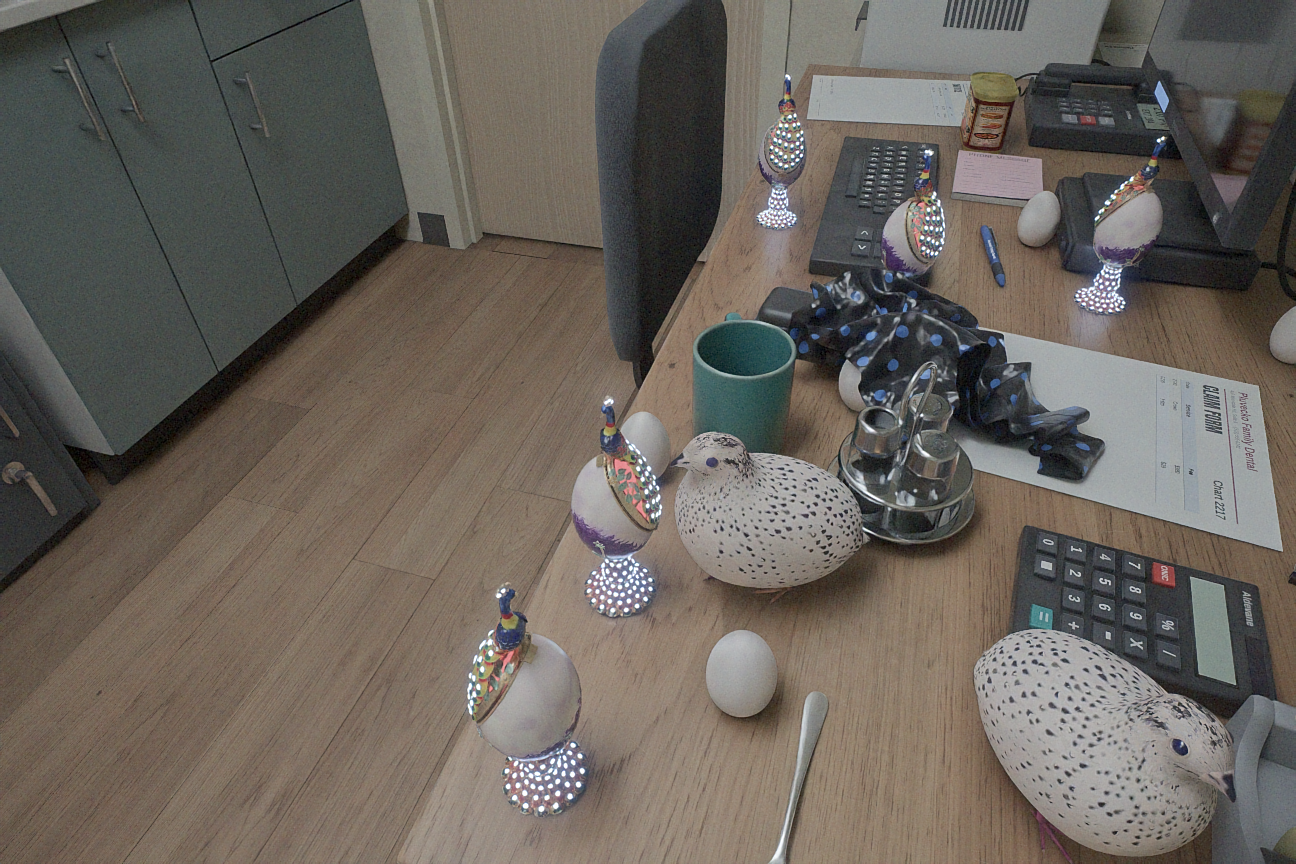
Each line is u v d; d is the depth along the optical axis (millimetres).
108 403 1620
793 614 561
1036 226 920
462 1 2133
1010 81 1143
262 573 1555
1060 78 1219
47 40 1382
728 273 916
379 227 2374
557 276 2385
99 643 1442
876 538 609
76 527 1659
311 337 2171
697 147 1130
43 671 1401
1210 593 543
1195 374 752
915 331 679
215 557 1589
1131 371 758
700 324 838
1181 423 700
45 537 1583
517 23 2126
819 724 496
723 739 492
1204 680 495
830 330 687
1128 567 558
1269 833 423
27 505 1536
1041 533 583
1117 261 798
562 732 409
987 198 1030
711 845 446
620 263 924
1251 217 663
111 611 1497
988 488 649
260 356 2100
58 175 1442
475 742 495
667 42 920
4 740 1305
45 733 1312
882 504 576
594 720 504
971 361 681
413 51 2158
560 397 1948
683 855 442
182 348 1770
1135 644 511
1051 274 897
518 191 2448
